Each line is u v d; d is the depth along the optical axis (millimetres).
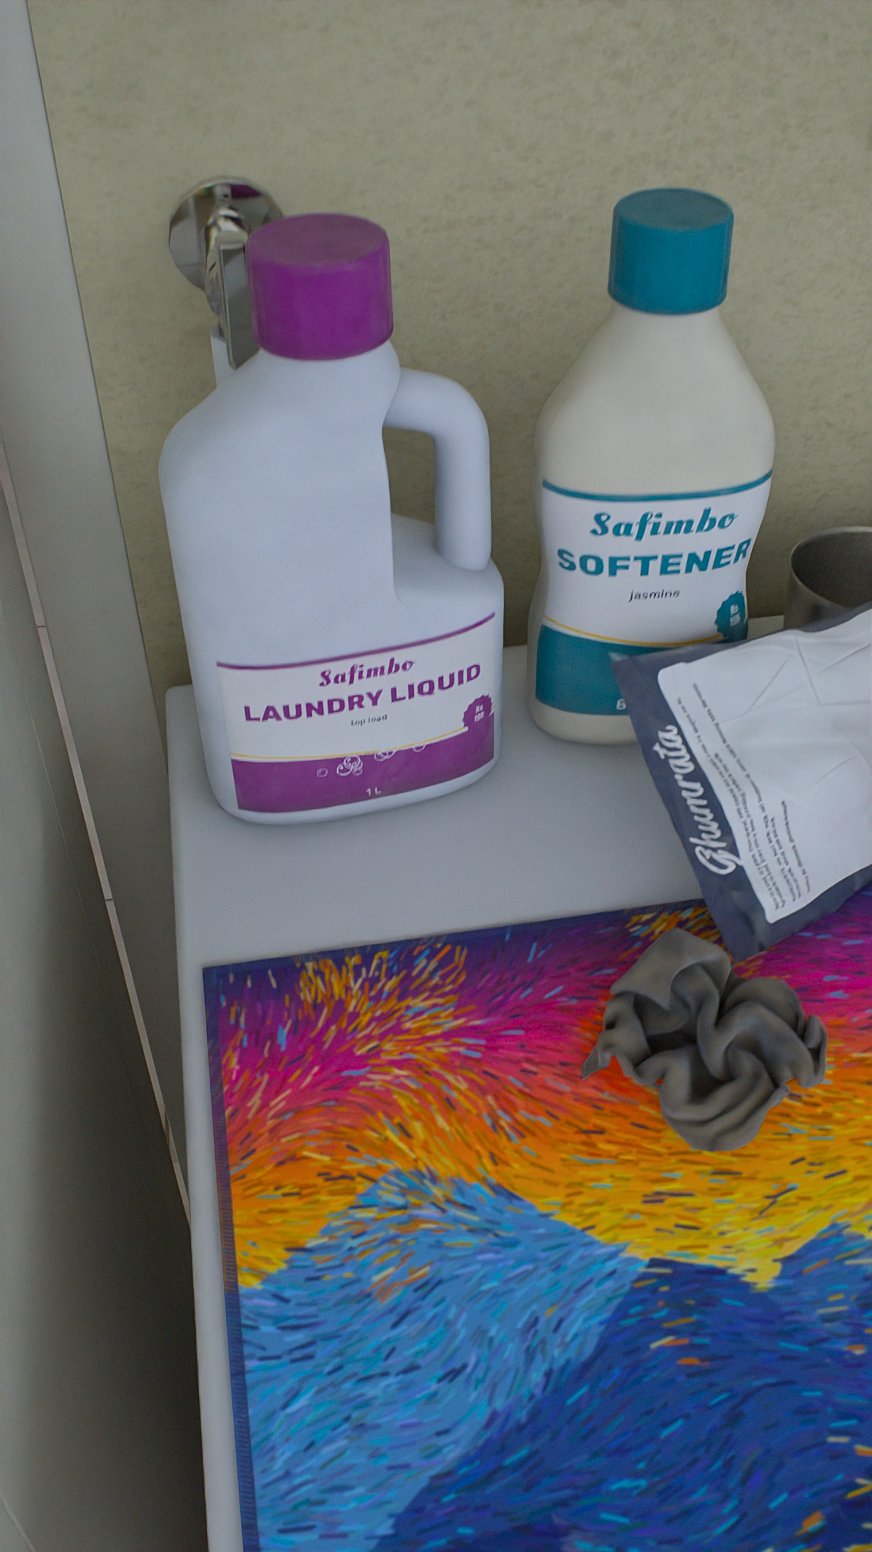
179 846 657
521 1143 535
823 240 698
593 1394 463
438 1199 518
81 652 785
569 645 663
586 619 653
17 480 711
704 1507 436
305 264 508
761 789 599
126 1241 797
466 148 641
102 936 867
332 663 603
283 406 539
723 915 590
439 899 630
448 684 631
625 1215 512
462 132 636
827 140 665
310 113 619
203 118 613
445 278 680
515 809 671
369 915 624
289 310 518
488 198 657
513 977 594
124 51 590
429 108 626
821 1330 478
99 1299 682
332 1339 479
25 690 699
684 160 661
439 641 613
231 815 671
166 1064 1030
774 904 594
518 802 675
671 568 634
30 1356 516
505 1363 472
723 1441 451
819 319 727
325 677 607
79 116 604
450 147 639
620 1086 553
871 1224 507
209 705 622
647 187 666
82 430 699
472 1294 490
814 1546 427
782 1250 500
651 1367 470
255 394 546
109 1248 734
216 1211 518
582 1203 516
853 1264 496
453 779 669
